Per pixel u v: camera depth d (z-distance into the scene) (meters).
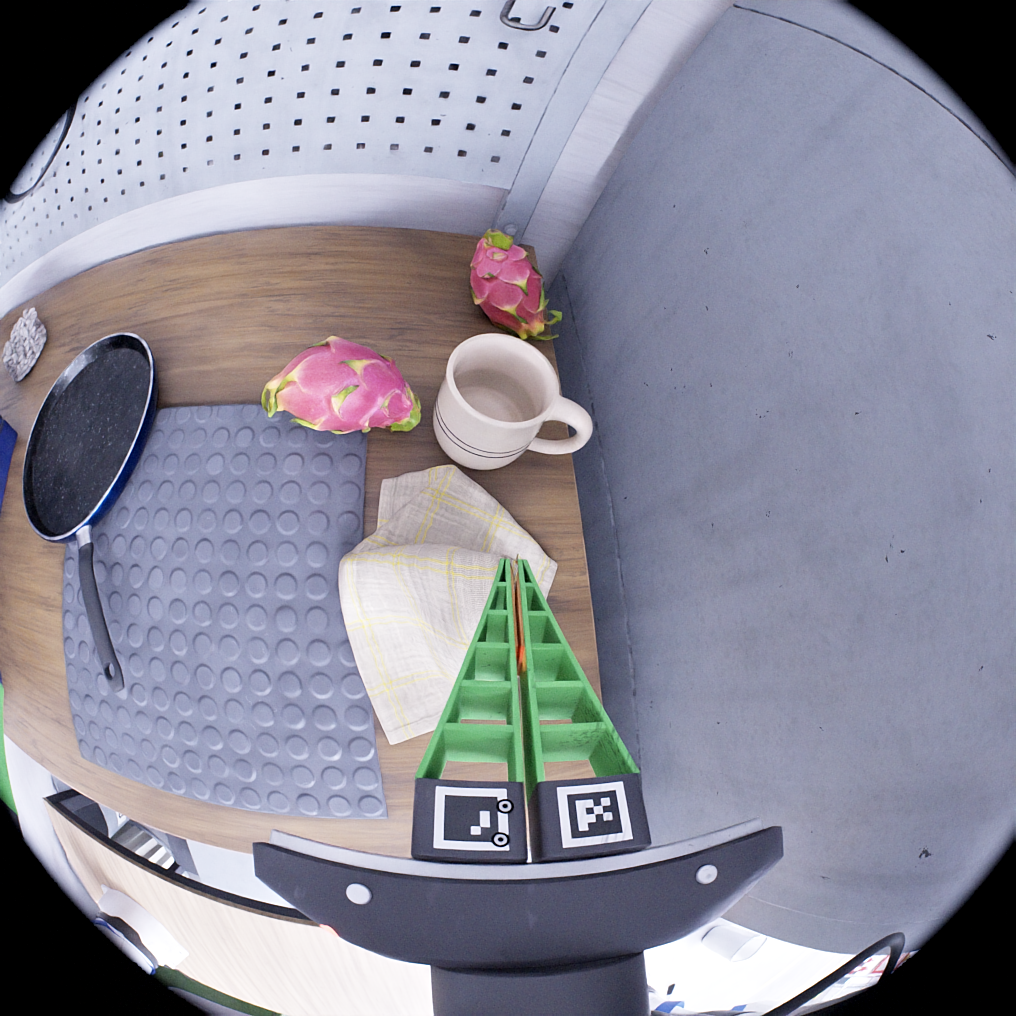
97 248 0.273
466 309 0.429
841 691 0.166
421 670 0.294
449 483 0.337
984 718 0.064
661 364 0.346
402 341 0.390
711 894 0.055
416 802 0.080
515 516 0.367
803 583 0.207
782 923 0.136
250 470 0.298
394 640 0.289
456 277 0.443
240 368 0.325
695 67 0.200
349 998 0.176
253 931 0.199
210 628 0.248
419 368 0.386
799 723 0.191
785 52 0.096
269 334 0.346
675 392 0.330
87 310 0.262
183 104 0.128
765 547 0.240
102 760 0.152
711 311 0.279
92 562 0.194
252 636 0.259
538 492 0.382
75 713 0.154
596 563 0.459
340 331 0.372
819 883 0.117
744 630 0.251
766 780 0.202
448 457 0.365
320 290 0.381
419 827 0.074
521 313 0.397
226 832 0.189
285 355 0.345
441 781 0.086
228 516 0.281
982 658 0.079
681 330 0.316
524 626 0.140
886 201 0.107
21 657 0.129
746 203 0.218
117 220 0.256
